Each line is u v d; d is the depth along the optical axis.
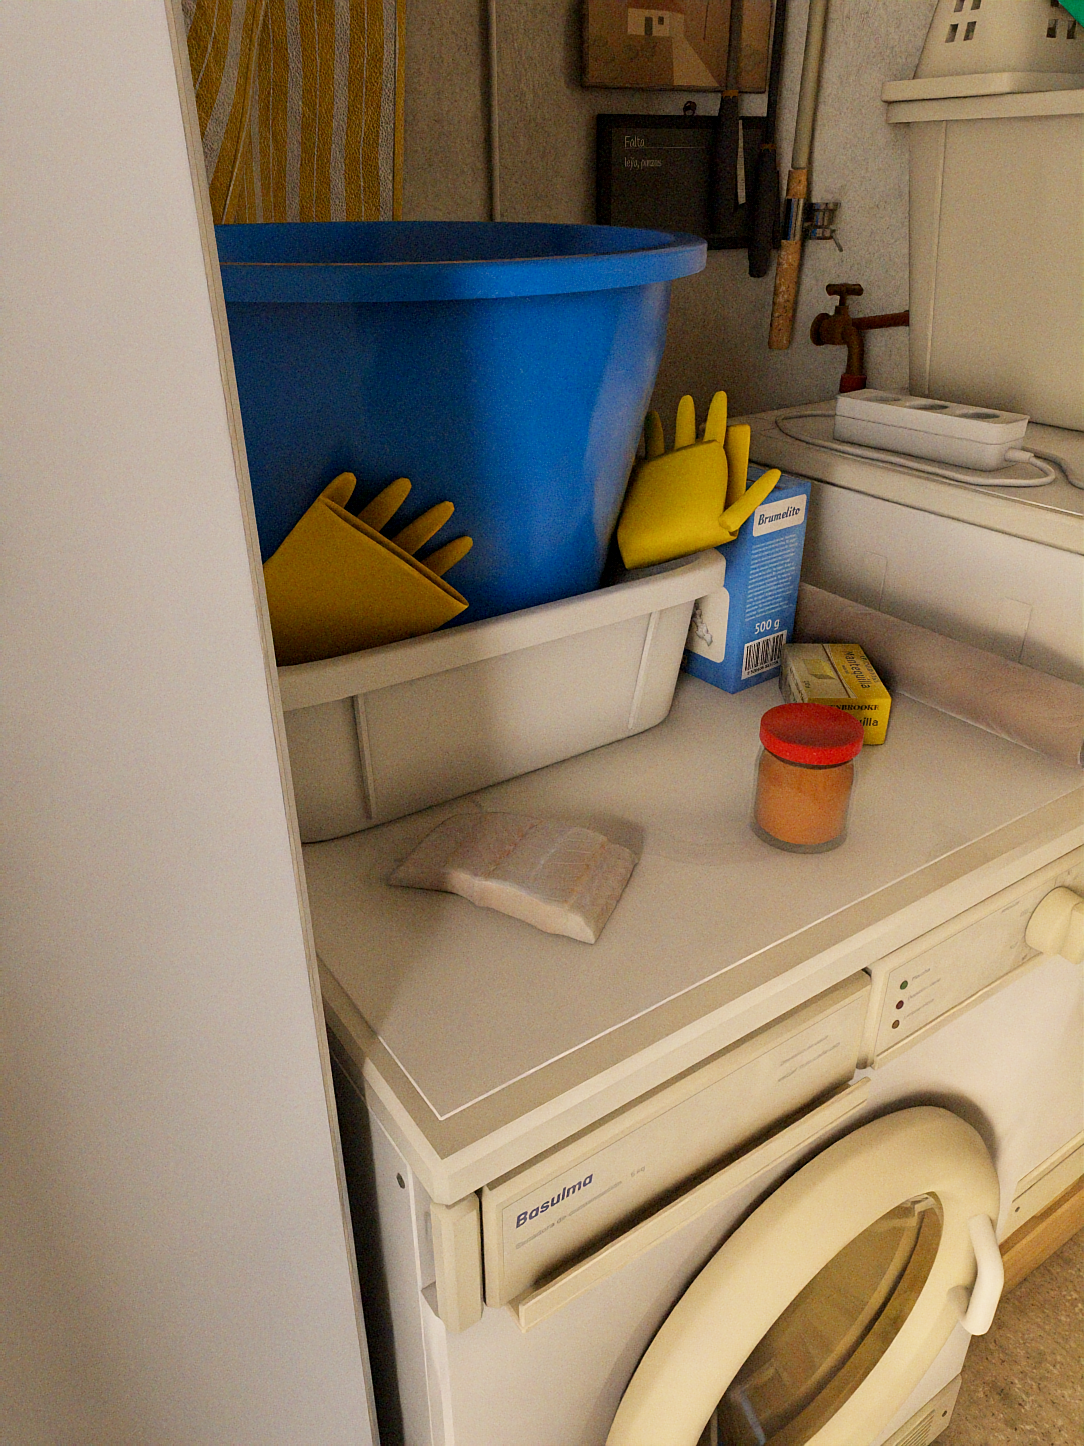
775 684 0.876
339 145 0.974
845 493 1.079
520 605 0.690
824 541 1.119
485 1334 0.551
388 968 0.568
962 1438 1.159
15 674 0.322
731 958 0.574
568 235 0.840
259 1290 0.497
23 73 0.266
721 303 1.309
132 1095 0.410
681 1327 0.652
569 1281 0.519
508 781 0.740
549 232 0.850
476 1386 0.566
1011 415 1.027
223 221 0.903
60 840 0.351
